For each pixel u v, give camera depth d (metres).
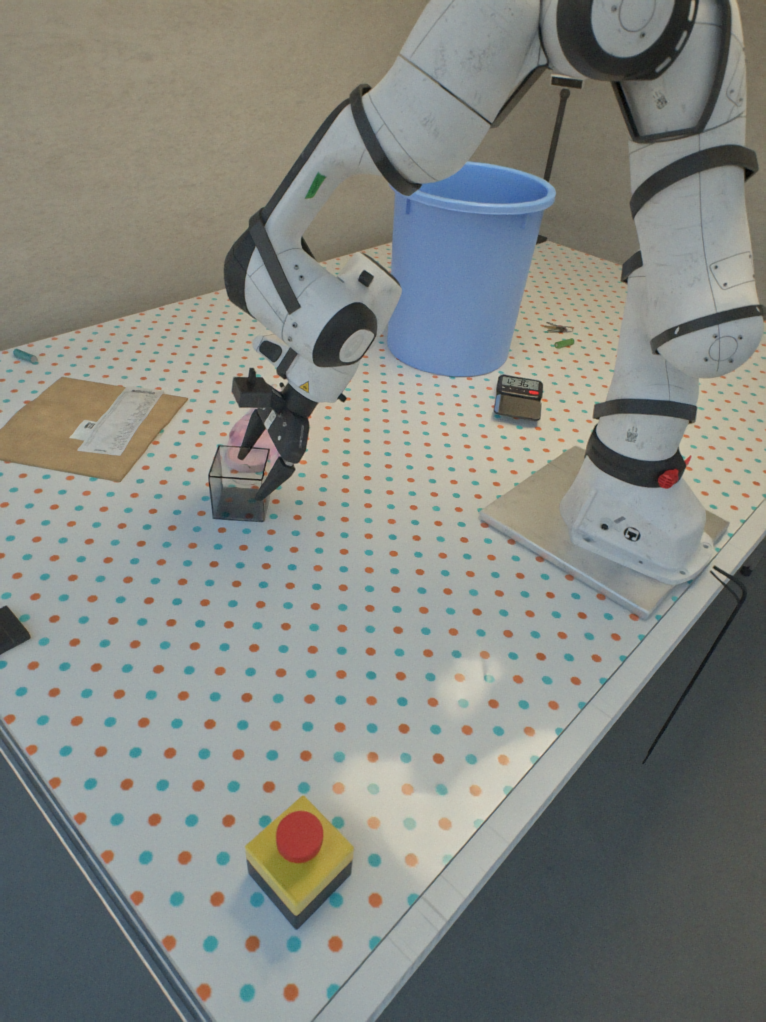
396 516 1.014
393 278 0.819
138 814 0.645
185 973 0.549
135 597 0.853
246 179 1.694
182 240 1.640
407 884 0.615
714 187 0.681
